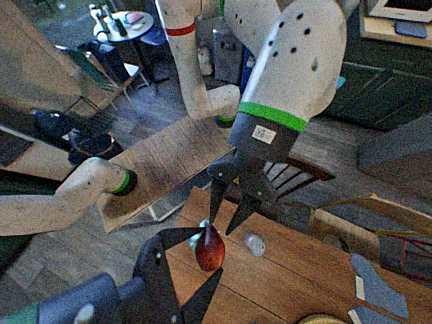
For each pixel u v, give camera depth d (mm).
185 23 402
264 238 593
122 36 1368
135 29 1412
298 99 154
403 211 581
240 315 494
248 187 223
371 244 807
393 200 1312
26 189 1094
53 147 1310
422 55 973
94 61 1184
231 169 228
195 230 278
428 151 965
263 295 514
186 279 542
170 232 240
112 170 595
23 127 1318
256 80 173
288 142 177
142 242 1231
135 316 143
